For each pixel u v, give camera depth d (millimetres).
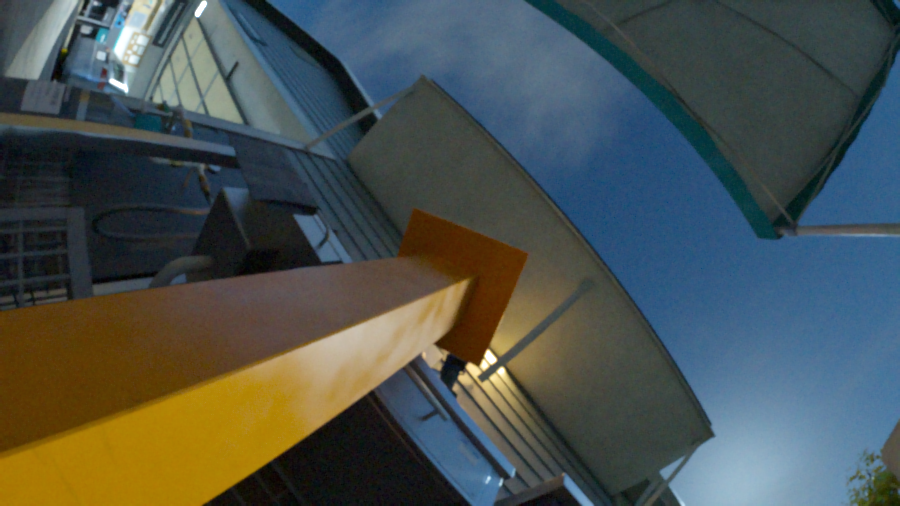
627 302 1828
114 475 65
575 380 1986
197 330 139
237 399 133
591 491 1770
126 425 72
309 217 603
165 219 786
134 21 3222
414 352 390
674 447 1725
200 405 110
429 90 2181
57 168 471
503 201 2069
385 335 282
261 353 149
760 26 1137
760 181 995
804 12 860
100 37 2654
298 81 3079
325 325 205
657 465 1775
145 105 761
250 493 534
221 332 148
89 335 87
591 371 1943
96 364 79
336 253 597
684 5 1481
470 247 560
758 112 1214
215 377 117
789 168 1101
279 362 157
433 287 383
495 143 2029
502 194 2067
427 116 2206
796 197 1070
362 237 1872
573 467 1846
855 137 695
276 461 597
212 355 128
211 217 622
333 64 5021
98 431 60
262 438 161
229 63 3246
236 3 3615
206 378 113
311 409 207
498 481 495
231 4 3349
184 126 914
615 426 1894
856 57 626
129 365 91
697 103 1323
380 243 2004
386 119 2331
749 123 1261
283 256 657
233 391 129
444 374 1043
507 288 543
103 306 108
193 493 111
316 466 540
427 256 544
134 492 74
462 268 551
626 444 1866
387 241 2095
